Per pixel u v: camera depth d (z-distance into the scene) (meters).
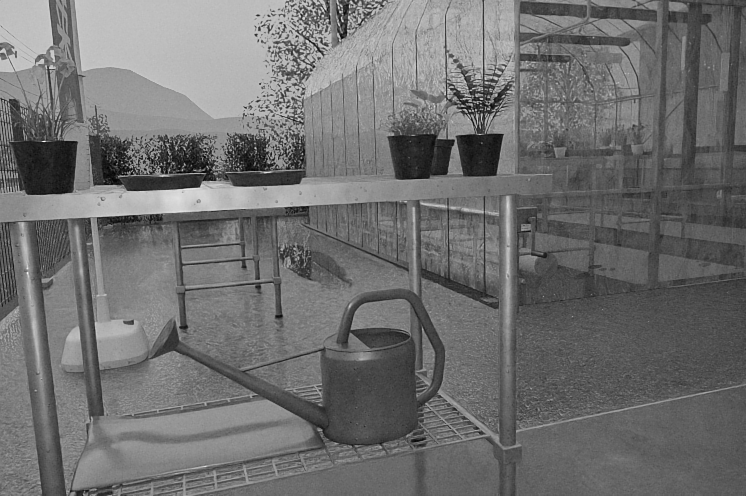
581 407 1.754
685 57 3.203
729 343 2.298
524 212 2.764
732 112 3.362
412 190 0.944
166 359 2.323
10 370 2.251
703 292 3.155
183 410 1.303
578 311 2.848
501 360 1.096
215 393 1.955
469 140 1.049
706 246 4.709
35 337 0.823
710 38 8.119
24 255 0.805
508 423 1.106
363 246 5.334
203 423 1.232
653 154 3.197
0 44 0.838
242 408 1.303
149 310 3.149
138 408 1.851
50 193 0.837
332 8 7.522
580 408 1.747
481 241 4.322
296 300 3.273
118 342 2.252
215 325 2.805
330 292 3.451
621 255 4.400
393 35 4.447
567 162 3.425
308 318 2.878
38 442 0.844
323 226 7.198
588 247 3.614
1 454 1.575
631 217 7.085
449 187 0.964
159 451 1.077
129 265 4.684
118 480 1.003
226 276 4.071
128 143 8.067
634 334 2.453
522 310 2.900
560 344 2.352
